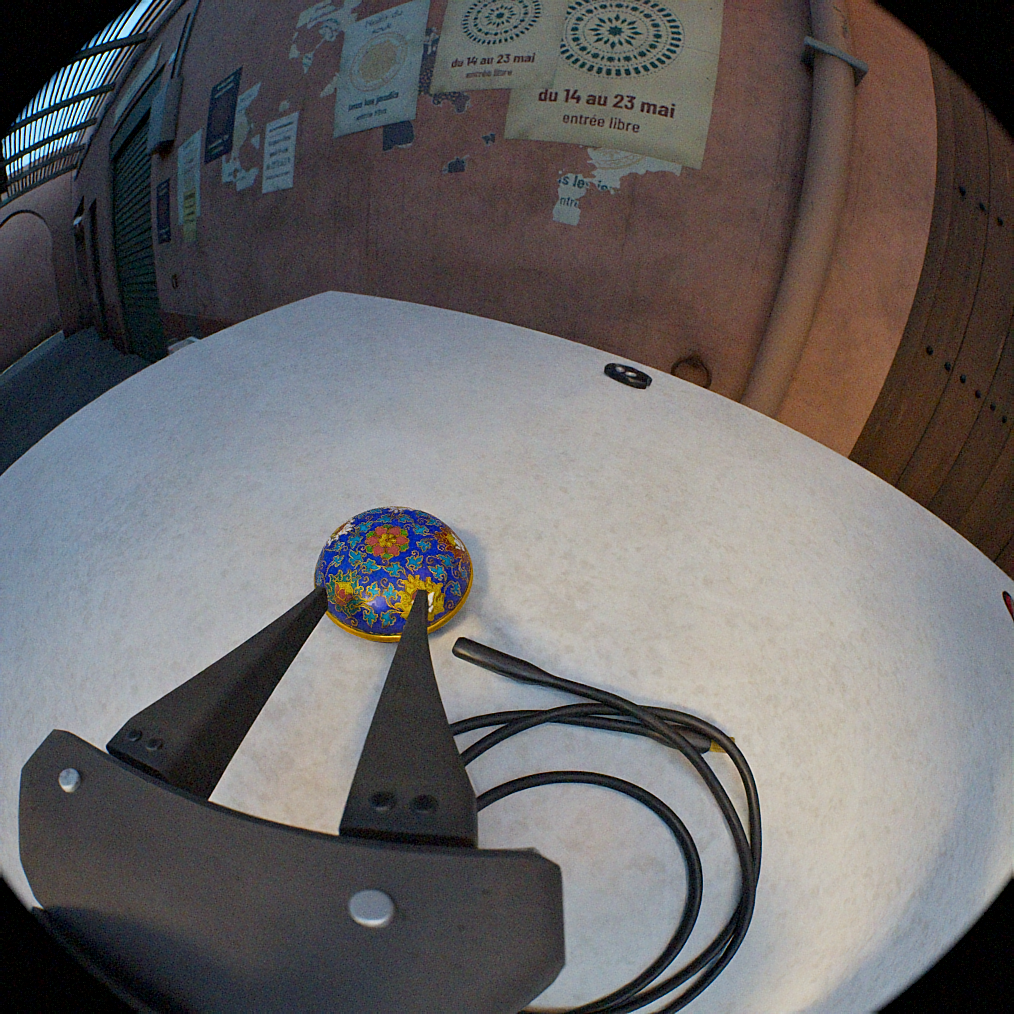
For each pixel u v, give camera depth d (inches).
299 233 40.54
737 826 4.78
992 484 18.85
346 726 6.06
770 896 3.64
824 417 26.19
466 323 21.25
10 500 7.64
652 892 4.17
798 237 17.84
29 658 4.38
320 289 44.52
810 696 6.89
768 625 8.38
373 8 16.30
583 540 9.97
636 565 9.52
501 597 8.52
